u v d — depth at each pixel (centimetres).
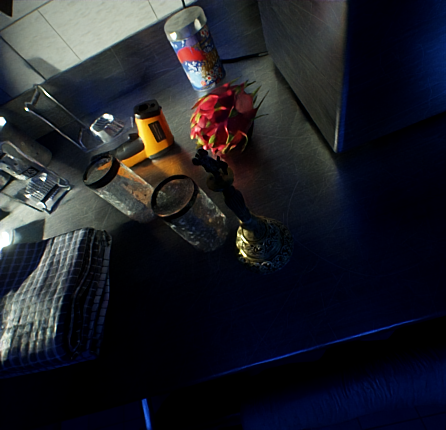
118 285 33.8
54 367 28.6
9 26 45.9
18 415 29.4
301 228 29.3
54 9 45.4
